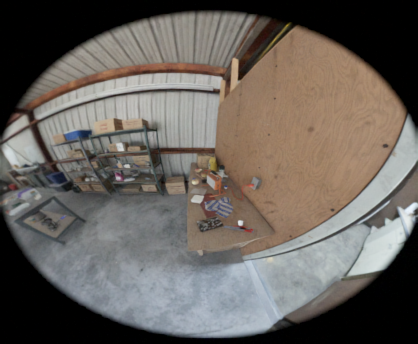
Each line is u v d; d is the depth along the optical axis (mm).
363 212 94
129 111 1306
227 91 1286
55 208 758
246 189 827
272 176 513
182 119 1684
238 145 924
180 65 822
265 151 553
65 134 725
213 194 834
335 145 178
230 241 393
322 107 168
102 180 1552
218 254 817
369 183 96
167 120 1645
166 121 1665
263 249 492
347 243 522
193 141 2059
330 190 206
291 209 367
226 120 1164
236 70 654
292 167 373
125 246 722
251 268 609
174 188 1942
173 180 1967
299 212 321
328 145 201
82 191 1440
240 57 488
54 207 763
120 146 1267
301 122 275
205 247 356
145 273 469
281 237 382
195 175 1241
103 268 354
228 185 1012
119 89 816
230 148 1147
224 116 1219
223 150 1437
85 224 796
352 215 121
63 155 1253
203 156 1455
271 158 509
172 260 691
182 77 1096
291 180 382
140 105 1311
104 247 602
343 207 159
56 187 1128
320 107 174
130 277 376
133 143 1753
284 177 425
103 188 1569
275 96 339
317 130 223
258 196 650
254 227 481
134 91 974
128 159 1941
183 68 879
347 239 583
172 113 1562
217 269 623
